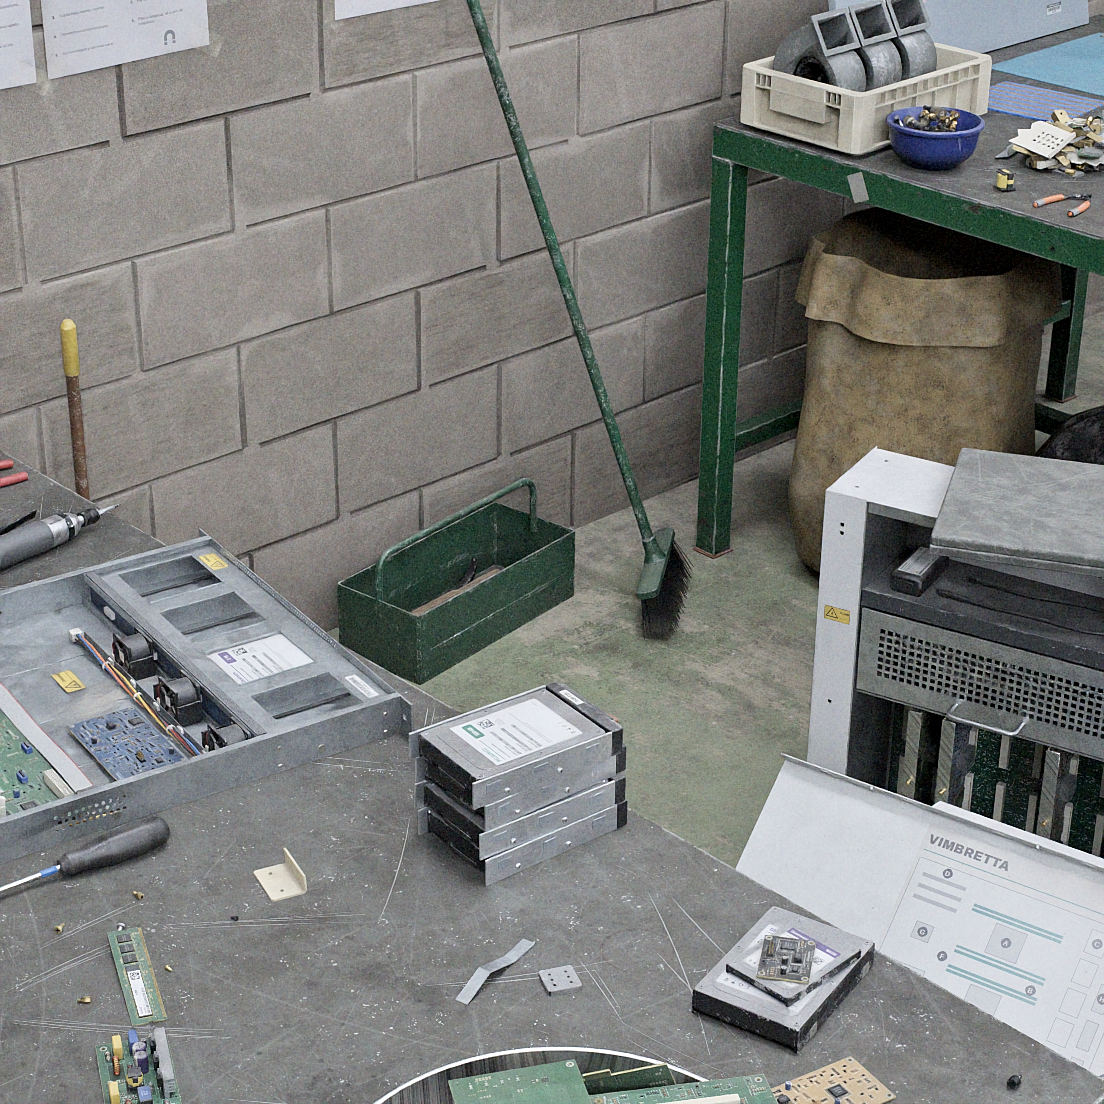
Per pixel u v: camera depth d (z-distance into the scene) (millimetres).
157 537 4052
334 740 2390
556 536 4523
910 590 3342
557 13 4287
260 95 3884
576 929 2132
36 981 2057
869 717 3526
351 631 4303
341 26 3952
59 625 2632
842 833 2727
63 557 2783
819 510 4470
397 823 2284
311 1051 1976
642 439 4859
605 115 4463
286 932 2125
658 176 4627
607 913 2155
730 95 4690
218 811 2300
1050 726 3284
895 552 3448
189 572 2746
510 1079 1773
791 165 4220
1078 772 3460
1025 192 3977
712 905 2167
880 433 4334
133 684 2501
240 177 3912
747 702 4192
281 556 4265
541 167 4393
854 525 3317
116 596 2605
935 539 3130
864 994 2051
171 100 3763
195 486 4073
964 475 3296
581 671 4286
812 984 2008
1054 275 4330
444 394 4415
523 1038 1993
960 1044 1991
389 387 4310
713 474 4620
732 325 4489
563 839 2235
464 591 4260
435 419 4422
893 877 2680
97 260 3771
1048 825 3351
